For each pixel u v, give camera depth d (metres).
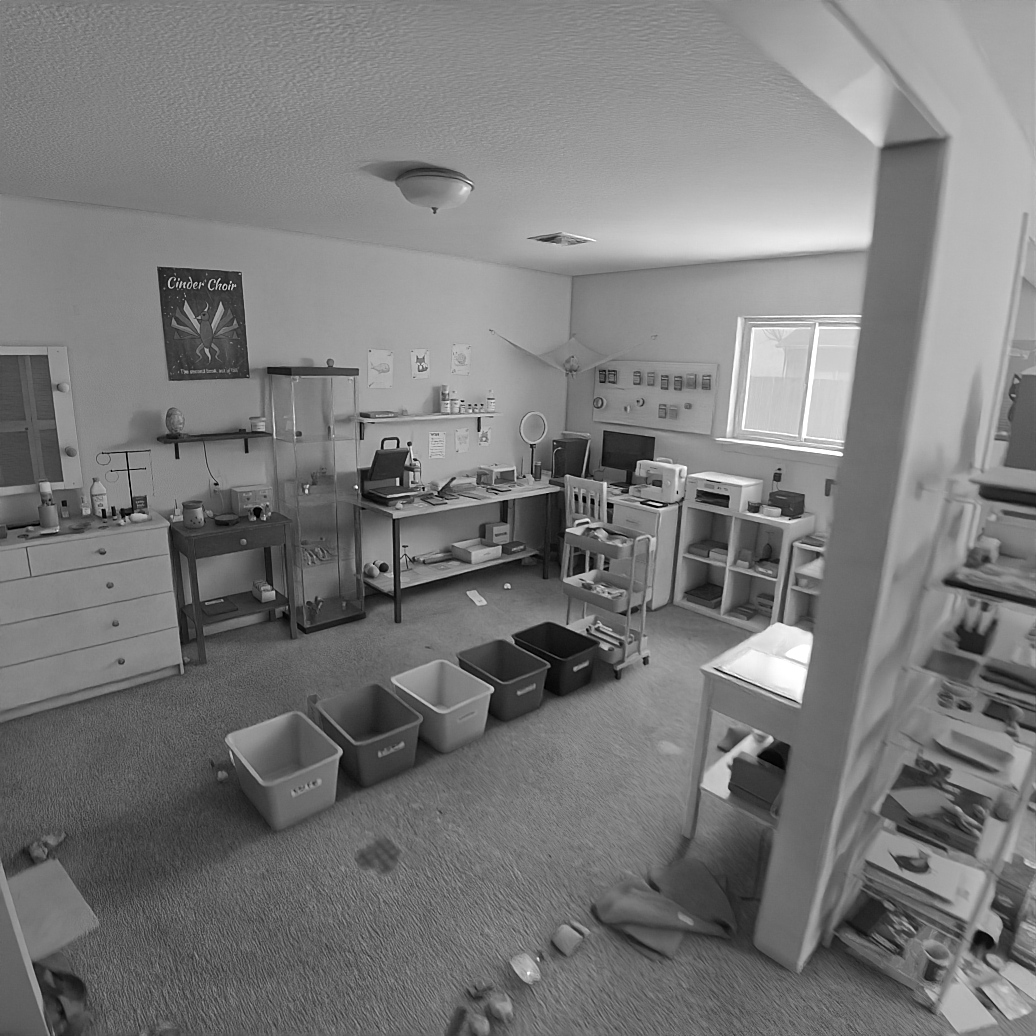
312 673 3.385
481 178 2.534
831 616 1.516
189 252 3.308
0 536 2.664
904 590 1.631
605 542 3.297
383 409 4.339
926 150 1.218
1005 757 1.498
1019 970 1.692
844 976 1.706
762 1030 1.556
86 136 2.018
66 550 2.805
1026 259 2.289
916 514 1.561
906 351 1.310
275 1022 1.542
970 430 1.837
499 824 2.312
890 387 1.345
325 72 1.578
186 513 3.326
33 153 2.171
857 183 2.342
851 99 1.054
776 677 2.031
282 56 1.485
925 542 1.693
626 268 4.802
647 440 4.787
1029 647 1.665
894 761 2.047
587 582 3.673
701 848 2.211
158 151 2.198
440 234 3.716
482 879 2.052
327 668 3.448
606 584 3.751
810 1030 1.552
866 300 1.354
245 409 3.694
